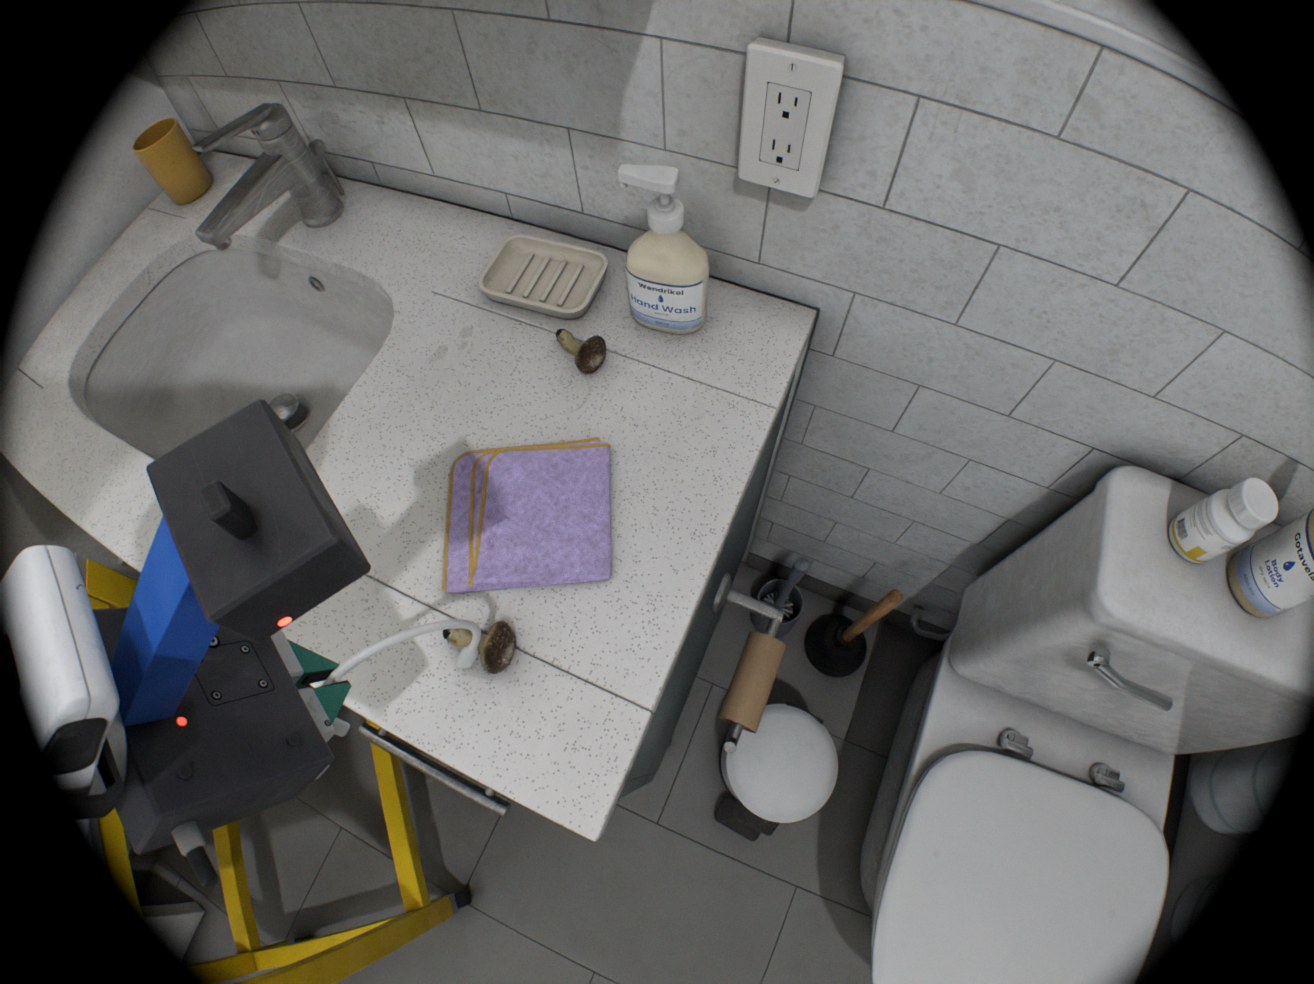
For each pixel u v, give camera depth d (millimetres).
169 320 738
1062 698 761
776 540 1178
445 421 559
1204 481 564
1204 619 497
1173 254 394
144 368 724
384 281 641
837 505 950
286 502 179
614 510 515
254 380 790
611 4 416
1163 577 517
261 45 570
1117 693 667
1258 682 488
